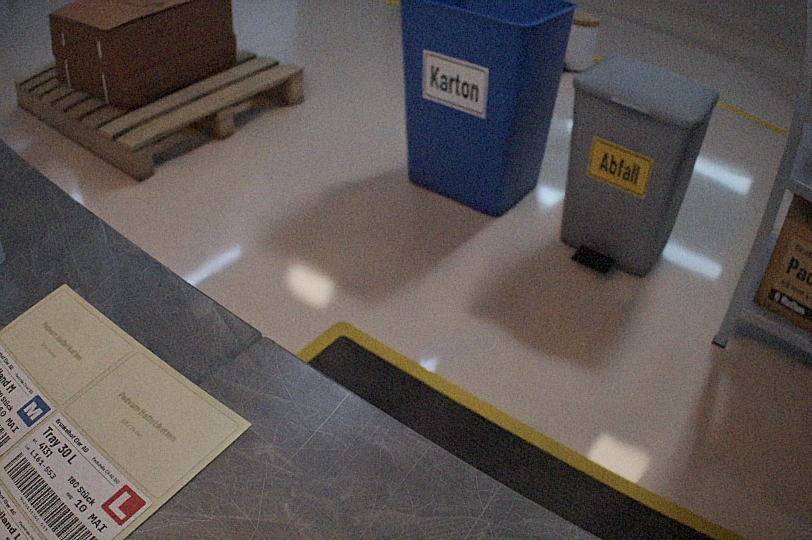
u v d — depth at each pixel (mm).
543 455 1320
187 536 339
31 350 441
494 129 1811
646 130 1539
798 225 1333
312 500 365
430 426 1377
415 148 2042
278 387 432
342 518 357
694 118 1458
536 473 1285
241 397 423
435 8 1708
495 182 1914
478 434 1362
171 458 380
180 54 2317
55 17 2273
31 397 405
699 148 1682
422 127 1976
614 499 1229
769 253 1675
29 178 634
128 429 394
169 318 478
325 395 428
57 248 540
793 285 1407
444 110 1887
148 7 2181
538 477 1277
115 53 2087
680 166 1542
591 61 2952
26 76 2596
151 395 418
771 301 1472
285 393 428
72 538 323
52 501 342
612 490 1247
